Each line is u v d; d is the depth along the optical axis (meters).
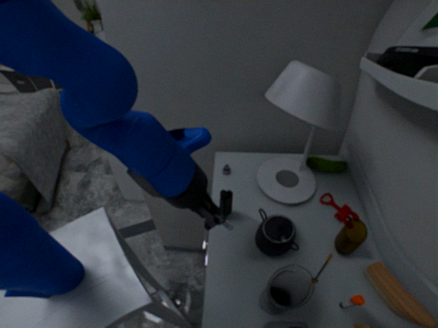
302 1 0.463
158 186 0.287
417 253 0.376
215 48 0.593
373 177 0.552
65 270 0.360
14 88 2.368
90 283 0.407
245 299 0.412
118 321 0.369
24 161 1.166
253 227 0.560
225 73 0.647
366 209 0.557
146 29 0.546
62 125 1.964
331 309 0.367
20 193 1.558
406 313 0.341
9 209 0.263
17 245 0.277
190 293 1.184
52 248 0.332
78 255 0.460
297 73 0.422
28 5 0.122
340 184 0.660
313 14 0.484
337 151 0.820
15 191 1.718
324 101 0.408
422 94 0.300
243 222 0.572
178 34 0.563
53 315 0.360
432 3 0.381
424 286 0.361
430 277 0.363
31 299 0.381
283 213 0.589
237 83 0.667
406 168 0.403
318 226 0.549
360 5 0.456
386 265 0.427
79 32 0.147
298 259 0.481
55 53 0.133
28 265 0.292
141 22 0.528
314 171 0.708
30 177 1.200
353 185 0.654
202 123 0.770
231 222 0.573
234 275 0.461
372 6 0.457
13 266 0.277
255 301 0.406
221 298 0.416
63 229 0.513
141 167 0.257
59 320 0.354
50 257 0.324
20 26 0.120
